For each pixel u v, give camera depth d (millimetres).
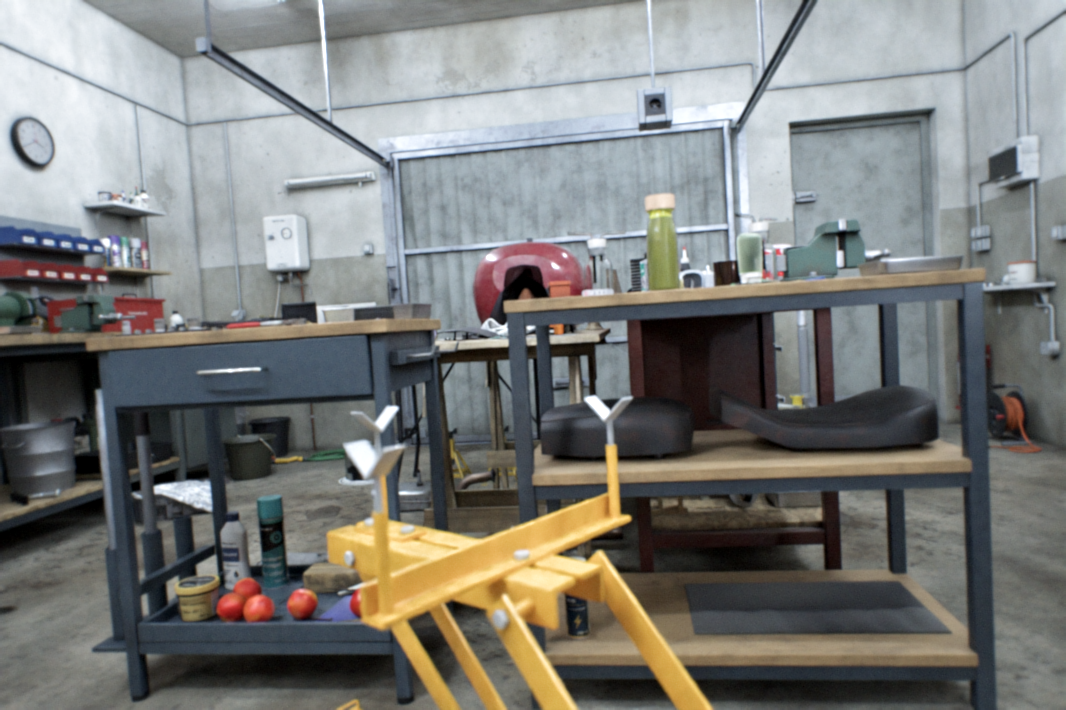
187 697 1665
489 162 4954
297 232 5000
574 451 1578
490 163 4959
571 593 1019
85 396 4124
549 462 1605
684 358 2903
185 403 1590
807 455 1503
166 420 4081
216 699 1647
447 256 5032
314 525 3130
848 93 4619
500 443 3326
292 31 4884
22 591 2495
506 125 4928
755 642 1498
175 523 1965
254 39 4974
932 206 4686
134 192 4635
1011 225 4078
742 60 4695
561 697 842
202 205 5263
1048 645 1652
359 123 5067
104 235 4346
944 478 1383
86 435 3785
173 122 5082
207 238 5272
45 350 3062
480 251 5003
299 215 5167
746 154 4723
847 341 4857
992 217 4284
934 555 2280
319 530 3043
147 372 1598
